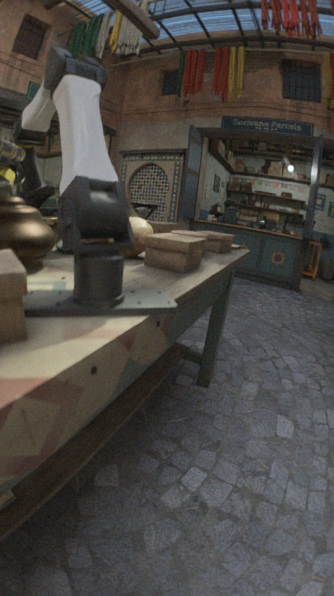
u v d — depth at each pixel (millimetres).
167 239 527
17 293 189
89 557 422
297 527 529
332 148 2848
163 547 493
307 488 689
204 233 835
